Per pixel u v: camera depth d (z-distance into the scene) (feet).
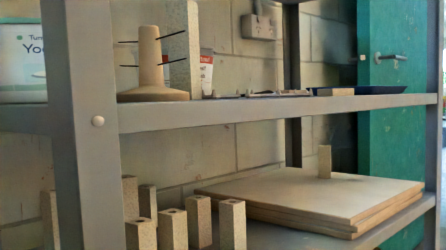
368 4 4.202
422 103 2.777
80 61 0.937
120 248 1.038
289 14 3.884
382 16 4.482
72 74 0.925
